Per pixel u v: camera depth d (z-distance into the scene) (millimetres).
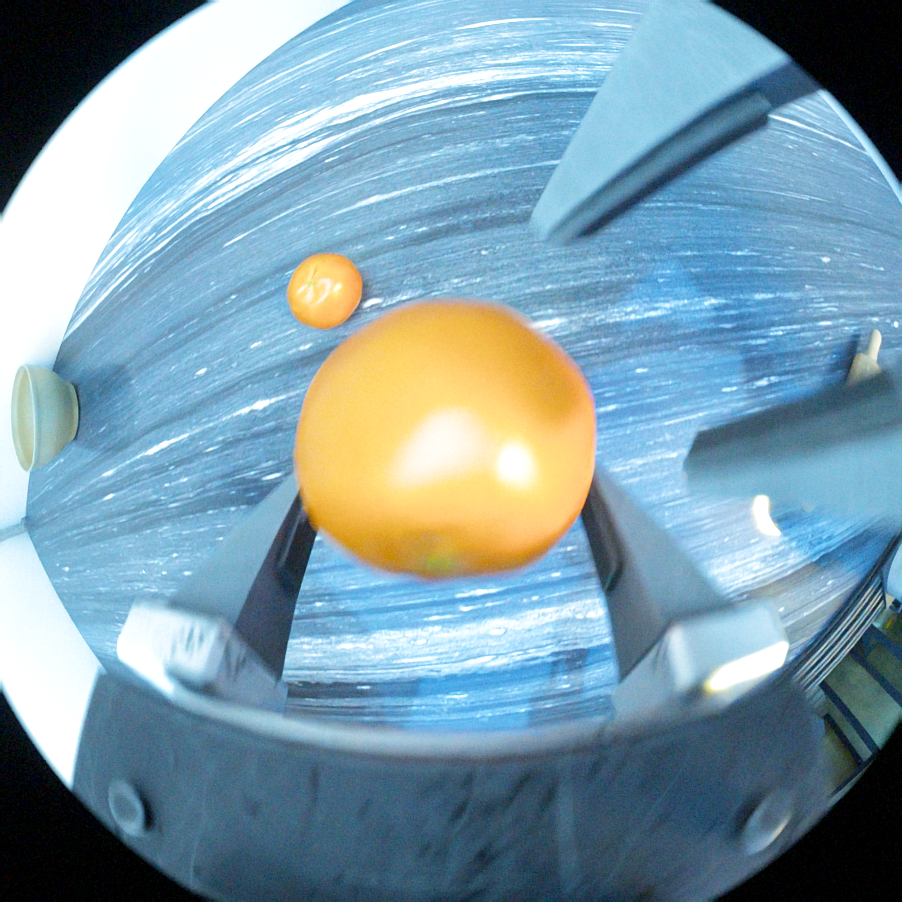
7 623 299
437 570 76
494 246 296
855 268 237
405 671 366
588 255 288
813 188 229
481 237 296
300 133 294
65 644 430
